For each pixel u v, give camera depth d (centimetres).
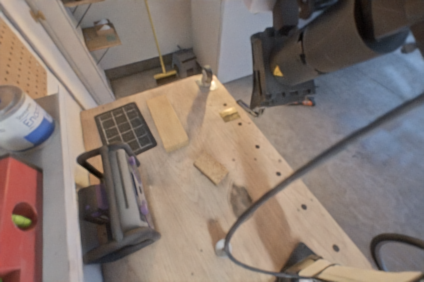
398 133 180.5
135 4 176.9
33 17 108.8
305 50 16.8
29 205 20.5
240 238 49.0
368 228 131.6
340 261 46.3
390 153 167.4
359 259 46.5
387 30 10.2
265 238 49.1
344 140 8.3
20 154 26.3
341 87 219.2
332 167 158.9
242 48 187.6
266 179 58.6
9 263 15.7
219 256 42.8
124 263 45.7
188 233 49.6
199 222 51.2
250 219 51.8
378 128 7.6
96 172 52.6
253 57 25.8
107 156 44.1
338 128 183.5
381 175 155.0
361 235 129.0
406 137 177.7
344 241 48.8
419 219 135.3
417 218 135.6
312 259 35.6
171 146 61.3
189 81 86.1
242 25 166.5
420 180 152.6
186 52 223.9
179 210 53.0
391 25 10.0
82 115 73.6
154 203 54.1
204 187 57.0
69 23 127.1
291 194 55.9
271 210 53.2
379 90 216.6
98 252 33.7
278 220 51.7
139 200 43.3
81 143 64.8
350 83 223.5
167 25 205.3
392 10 9.8
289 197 55.4
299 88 23.5
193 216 52.1
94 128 69.9
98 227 50.3
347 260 46.4
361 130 7.9
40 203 22.0
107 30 163.2
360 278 22.4
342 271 26.0
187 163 61.7
